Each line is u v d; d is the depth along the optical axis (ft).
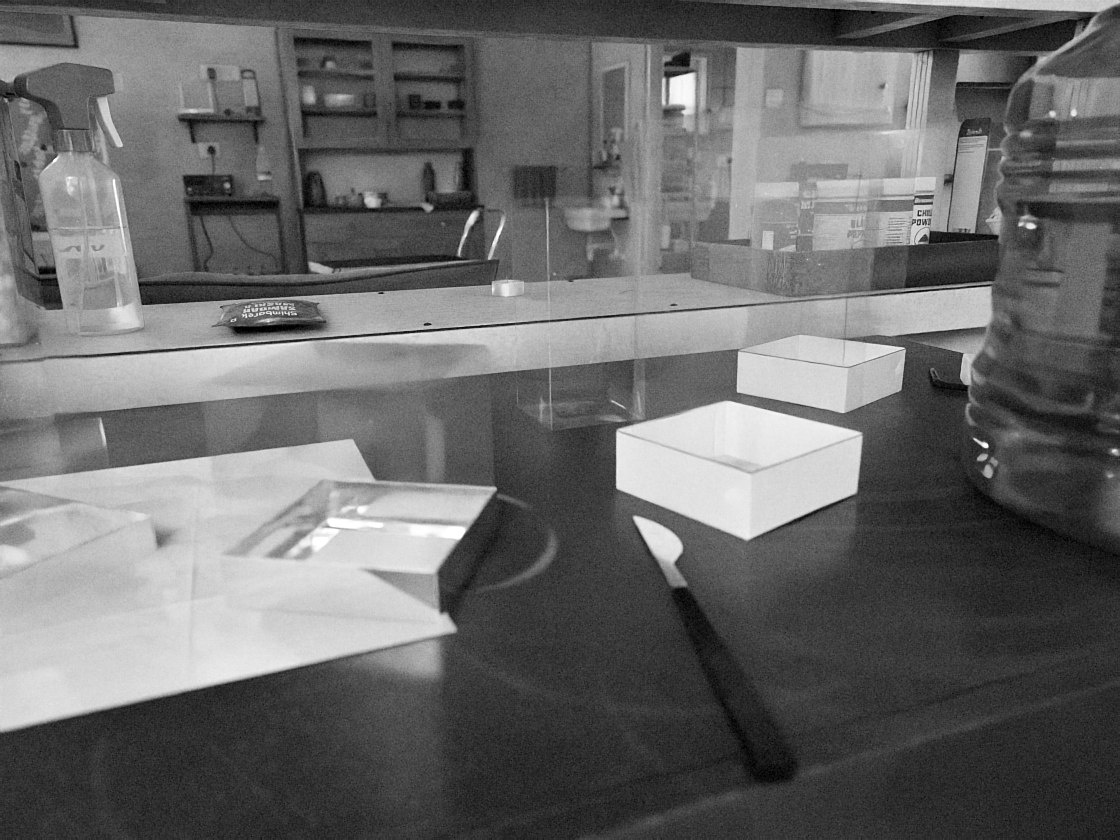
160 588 1.294
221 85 17.150
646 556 1.376
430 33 3.257
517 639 1.135
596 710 0.981
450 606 1.226
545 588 1.274
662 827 0.821
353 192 17.929
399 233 17.806
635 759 0.899
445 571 1.190
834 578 1.292
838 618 1.176
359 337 2.534
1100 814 1.084
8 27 15.709
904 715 0.965
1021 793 1.014
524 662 1.081
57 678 1.066
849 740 0.924
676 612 1.198
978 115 4.223
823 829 0.906
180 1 2.872
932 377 2.480
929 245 3.272
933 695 1.002
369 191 18.635
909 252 3.246
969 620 1.167
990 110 4.260
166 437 2.077
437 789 0.860
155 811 0.841
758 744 0.874
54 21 15.921
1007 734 0.976
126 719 0.986
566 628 1.160
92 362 2.292
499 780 0.871
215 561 1.382
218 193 16.681
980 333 3.594
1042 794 1.030
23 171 15.018
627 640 1.128
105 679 1.061
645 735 0.936
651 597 1.242
